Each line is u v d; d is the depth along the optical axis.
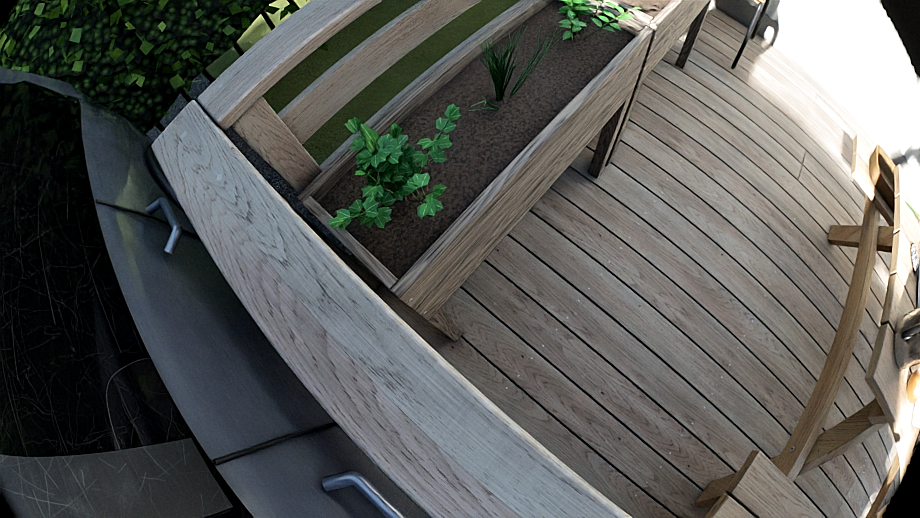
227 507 0.275
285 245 0.367
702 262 1.192
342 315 0.333
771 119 1.326
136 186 0.648
